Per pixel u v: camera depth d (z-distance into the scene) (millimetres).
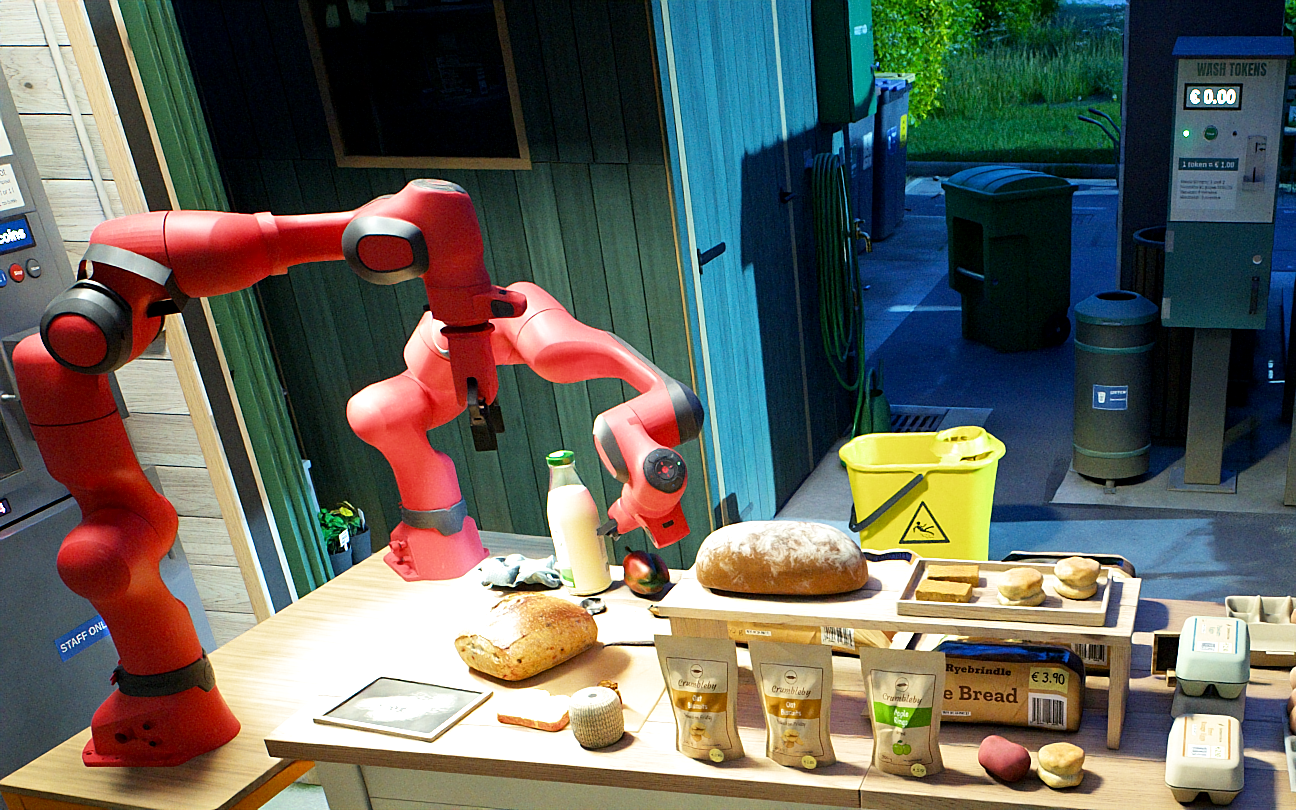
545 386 4310
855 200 8681
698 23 3992
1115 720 1962
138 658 2066
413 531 2691
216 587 3208
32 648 2738
